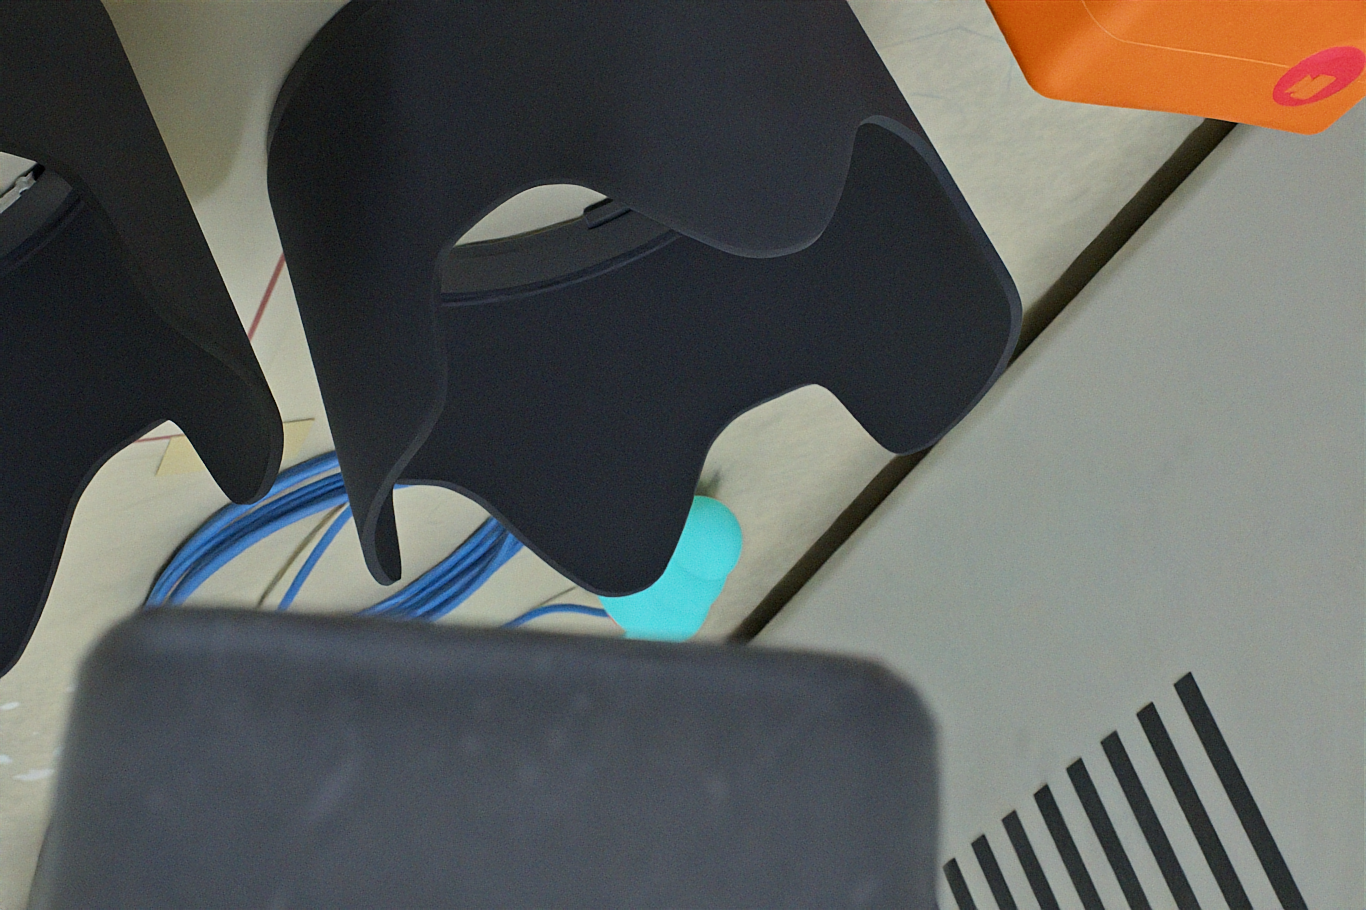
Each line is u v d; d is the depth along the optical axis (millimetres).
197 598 489
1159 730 489
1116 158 469
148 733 60
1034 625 520
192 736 60
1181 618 481
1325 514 445
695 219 299
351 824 59
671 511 391
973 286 356
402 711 60
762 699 61
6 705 499
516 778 60
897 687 62
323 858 59
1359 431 436
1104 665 502
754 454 532
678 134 306
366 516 321
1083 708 509
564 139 307
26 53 270
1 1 273
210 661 60
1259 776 467
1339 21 346
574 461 392
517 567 539
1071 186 472
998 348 355
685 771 60
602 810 60
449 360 391
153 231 269
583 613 554
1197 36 333
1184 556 478
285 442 441
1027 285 507
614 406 398
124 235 263
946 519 543
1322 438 444
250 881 59
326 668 61
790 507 570
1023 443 517
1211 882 482
